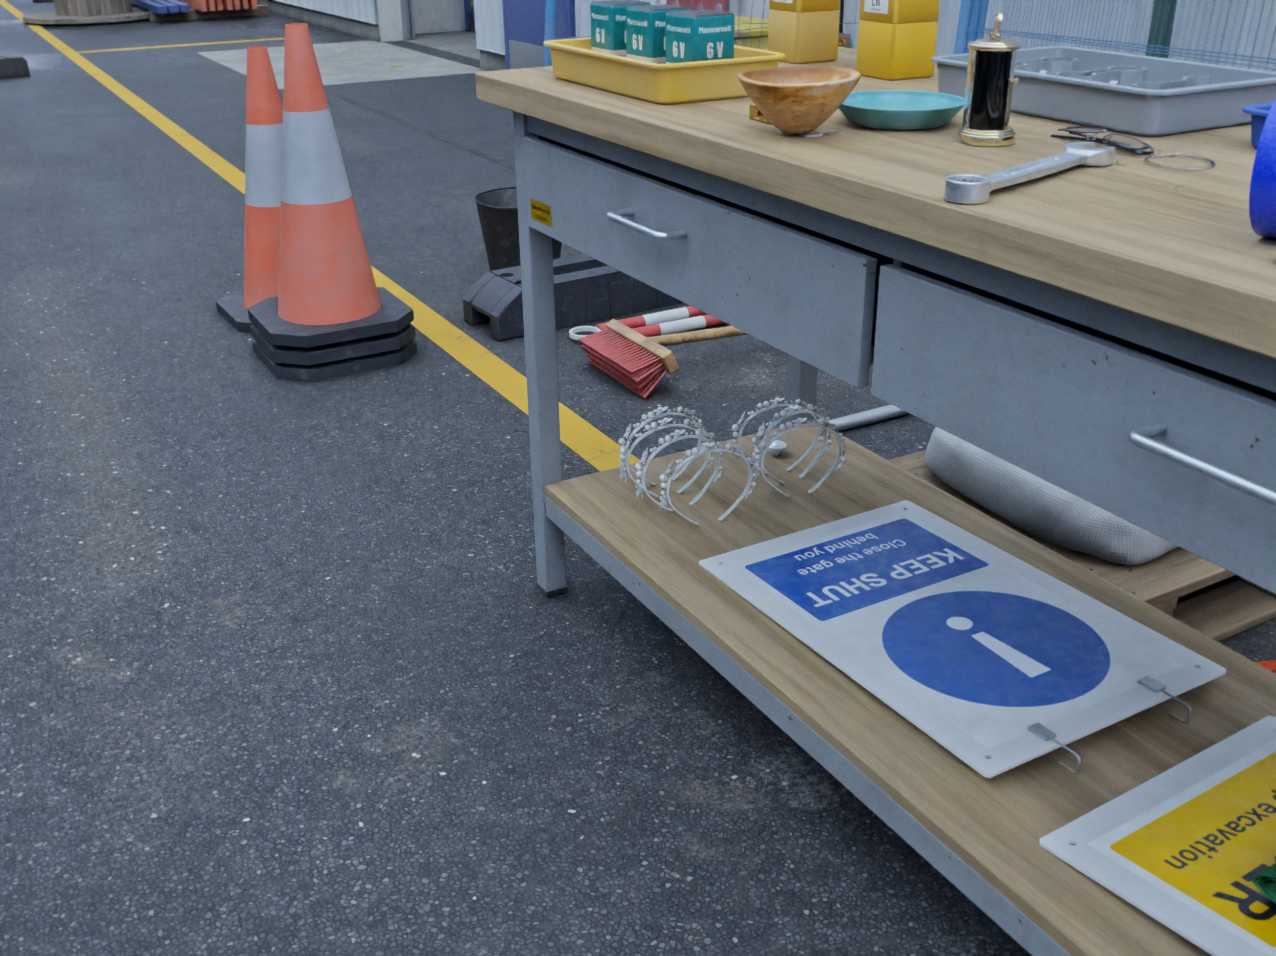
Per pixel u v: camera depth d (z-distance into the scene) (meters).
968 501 2.179
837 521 1.946
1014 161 1.202
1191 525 0.929
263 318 3.242
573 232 1.743
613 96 1.612
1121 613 1.663
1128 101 1.311
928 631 1.634
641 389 3.039
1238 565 0.900
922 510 1.974
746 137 1.333
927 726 1.441
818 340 1.291
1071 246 0.933
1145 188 1.089
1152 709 1.498
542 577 2.174
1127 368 0.949
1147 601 1.872
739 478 2.102
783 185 1.235
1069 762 1.410
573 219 1.734
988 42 1.238
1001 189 1.090
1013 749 1.396
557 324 3.506
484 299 3.482
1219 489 0.900
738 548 1.879
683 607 1.731
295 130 3.053
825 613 1.685
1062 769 1.399
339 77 8.473
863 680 1.533
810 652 1.620
